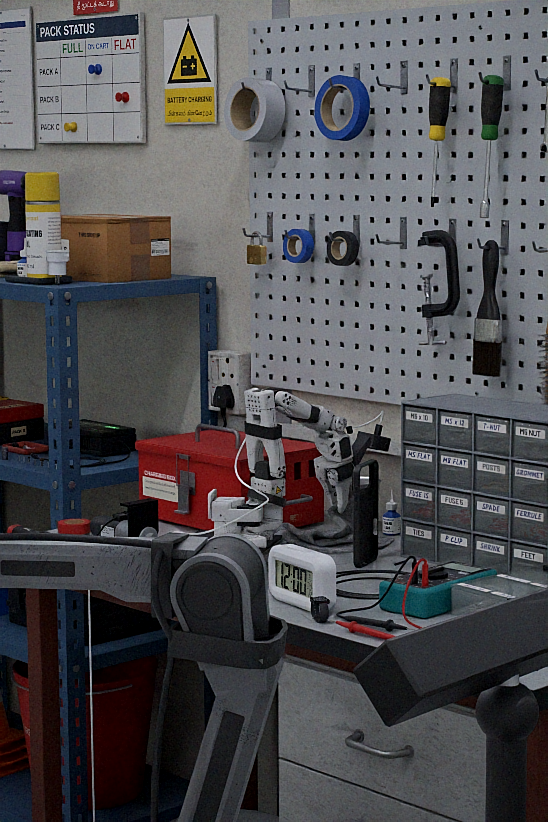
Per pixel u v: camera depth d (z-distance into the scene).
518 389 2.982
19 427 3.707
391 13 3.100
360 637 2.498
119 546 1.419
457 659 0.740
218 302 3.541
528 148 2.913
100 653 3.427
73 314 3.291
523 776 0.791
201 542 1.429
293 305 3.357
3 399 3.837
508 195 2.954
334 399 3.331
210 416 3.546
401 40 3.090
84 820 3.434
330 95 3.179
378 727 2.516
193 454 3.162
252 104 3.381
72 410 3.313
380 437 3.029
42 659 3.138
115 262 3.393
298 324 3.353
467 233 3.027
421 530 2.942
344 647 2.496
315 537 3.042
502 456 2.797
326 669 2.608
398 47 3.097
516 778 0.788
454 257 3.003
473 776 2.393
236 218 3.476
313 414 2.942
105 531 3.089
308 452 3.189
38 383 4.018
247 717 1.414
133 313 3.742
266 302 3.411
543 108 2.906
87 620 3.463
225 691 1.411
